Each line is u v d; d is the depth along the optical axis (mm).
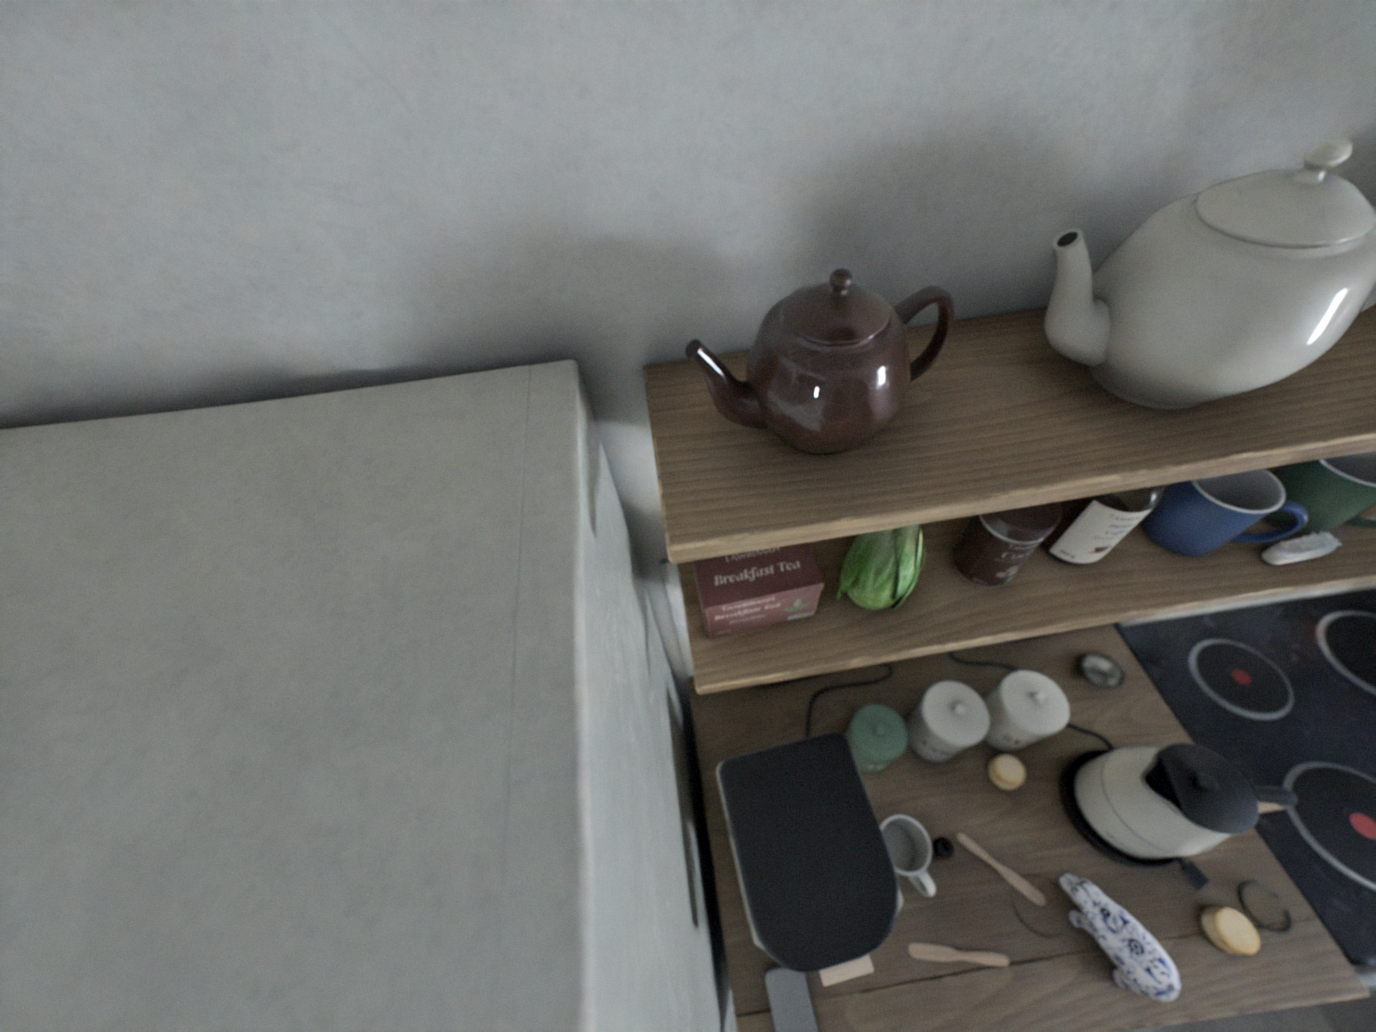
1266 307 328
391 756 265
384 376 451
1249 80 380
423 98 314
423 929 225
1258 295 326
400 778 259
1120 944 813
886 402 349
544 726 270
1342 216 318
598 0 293
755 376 366
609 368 480
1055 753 1036
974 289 473
